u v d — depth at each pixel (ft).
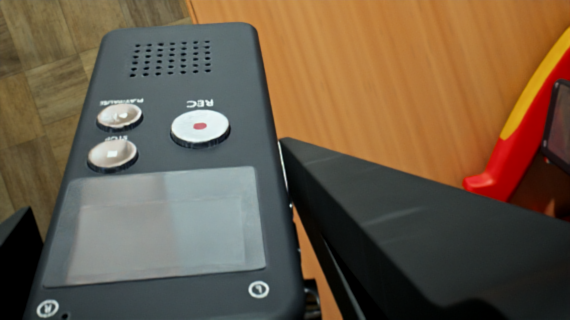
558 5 1.136
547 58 1.127
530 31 1.142
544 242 0.225
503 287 0.177
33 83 3.761
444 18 1.139
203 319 0.292
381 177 0.301
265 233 0.337
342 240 0.296
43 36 3.729
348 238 0.285
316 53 1.147
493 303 0.167
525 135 1.116
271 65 1.149
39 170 3.821
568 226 0.231
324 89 1.154
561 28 1.141
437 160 1.169
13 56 3.742
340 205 0.284
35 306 0.301
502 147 1.128
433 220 0.255
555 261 0.212
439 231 0.246
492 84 1.153
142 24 3.720
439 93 1.155
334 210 0.296
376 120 1.161
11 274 0.332
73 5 3.707
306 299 0.305
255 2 1.136
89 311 0.297
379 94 1.155
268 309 0.296
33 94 3.768
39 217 3.854
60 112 3.780
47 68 3.750
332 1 1.136
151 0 3.703
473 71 1.150
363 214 0.272
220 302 0.300
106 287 0.309
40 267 0.322
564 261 0.209
